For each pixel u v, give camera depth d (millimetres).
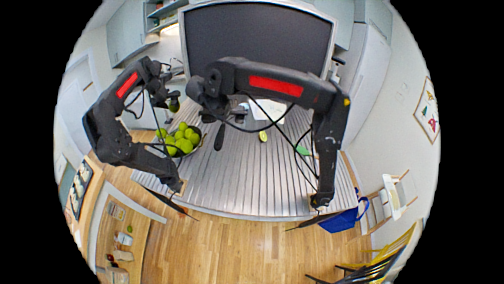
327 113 165
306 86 154
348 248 639
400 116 459
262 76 173
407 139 363
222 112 287
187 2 697
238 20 594
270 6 489
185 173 497
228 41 720
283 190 459
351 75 855
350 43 703
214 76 210
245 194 446
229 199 428
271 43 705
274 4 472
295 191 455
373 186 873
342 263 529
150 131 1779
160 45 1142
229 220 981
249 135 695
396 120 535
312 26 533
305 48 678
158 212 915
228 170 517
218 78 192
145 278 347
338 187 453
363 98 901
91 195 161
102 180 261
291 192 452
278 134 695
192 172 509
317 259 664
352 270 306
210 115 367
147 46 1029
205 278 570
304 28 564
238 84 198
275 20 567
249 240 860
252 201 427
